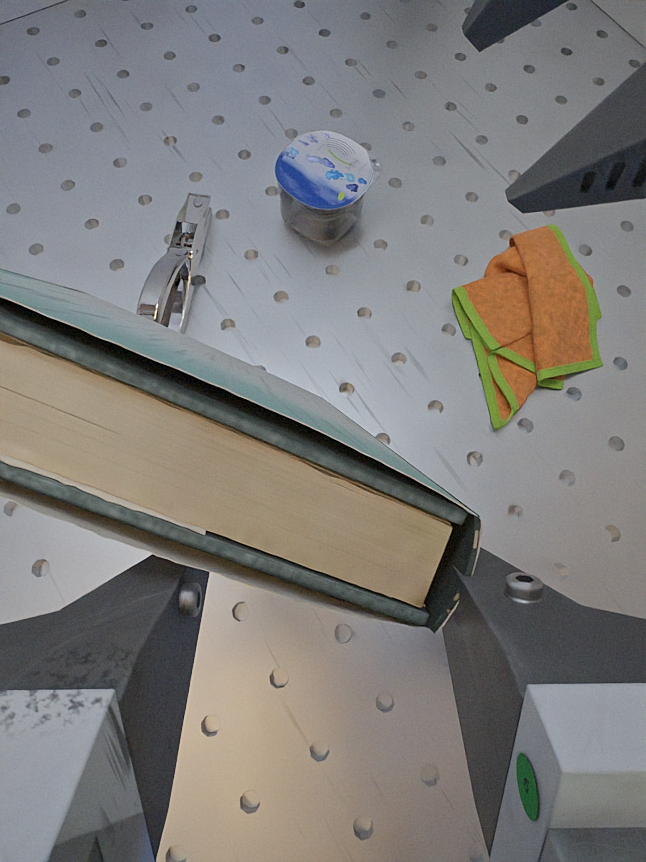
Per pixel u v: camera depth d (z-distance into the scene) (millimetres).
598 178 88
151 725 82
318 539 96
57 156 504
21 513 394
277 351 445
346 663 368
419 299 466
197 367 113
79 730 63
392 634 375
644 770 58
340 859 331
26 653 76
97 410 87
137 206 488
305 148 448
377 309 461
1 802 56
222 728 352
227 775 343
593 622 83
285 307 459
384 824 338
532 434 428
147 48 555
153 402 88
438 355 448
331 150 448
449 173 514
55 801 56
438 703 361
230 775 343
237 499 93
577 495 413
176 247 449
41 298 121
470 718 93
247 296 461
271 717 355
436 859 332
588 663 74
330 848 332
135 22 567
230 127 523
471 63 564
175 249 431
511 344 443
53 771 58
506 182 512
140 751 77
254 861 329
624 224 507
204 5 579
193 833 333
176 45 558
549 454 423
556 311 435
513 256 462
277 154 514
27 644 78
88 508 87
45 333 82
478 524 99
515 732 72
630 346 458
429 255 481
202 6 578
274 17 576
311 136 453
